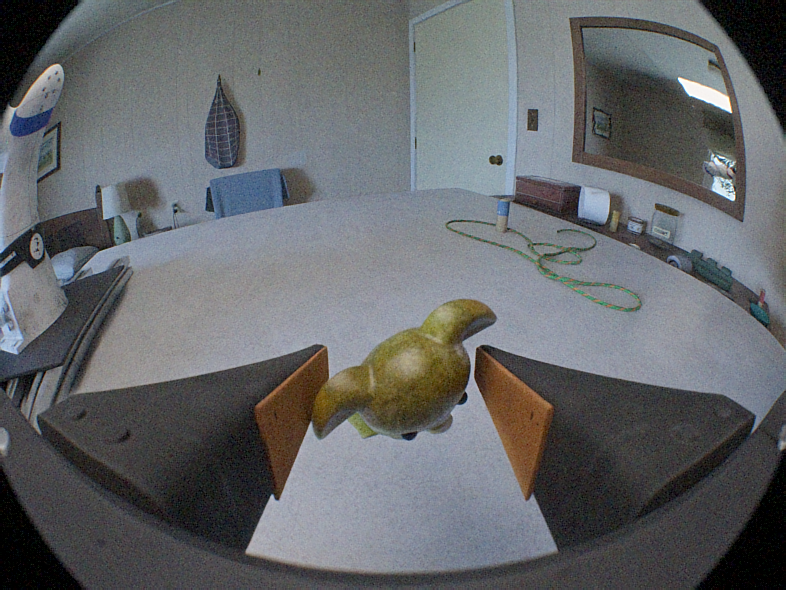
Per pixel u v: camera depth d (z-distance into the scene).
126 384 0.243
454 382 0.074
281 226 0.721
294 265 0.503
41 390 0.152
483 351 0.091
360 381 0.072
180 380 0.052
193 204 1.875
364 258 0.521
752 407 0.143
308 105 1.936
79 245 1.469
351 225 0.701
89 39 0.702
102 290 0.336
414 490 0.176
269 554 0.130
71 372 0.226
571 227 0.711
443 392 0.072
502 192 1.665
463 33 1.483
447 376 0.073
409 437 0.081
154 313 0.370
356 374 0.073
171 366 0.276
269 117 1.860
